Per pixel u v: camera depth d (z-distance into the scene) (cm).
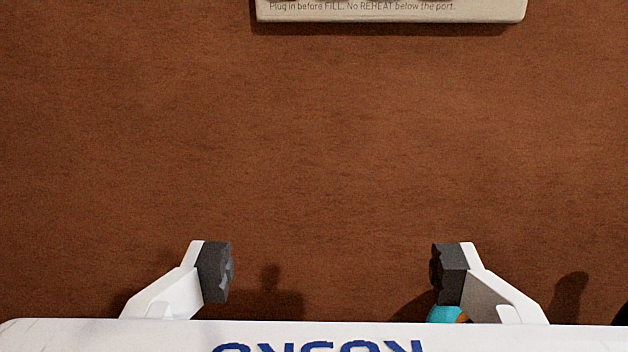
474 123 39.6
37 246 51.5
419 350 10.7
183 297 14.7
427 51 36.7
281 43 37.3
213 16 36.7
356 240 47.3
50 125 43.2
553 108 38.3
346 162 42.6
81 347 11.0
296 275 50.5
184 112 41.3
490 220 44.6
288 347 10.9
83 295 55.1
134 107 41.5
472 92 38.1
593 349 10.7
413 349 10.8
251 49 37.8
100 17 37.4
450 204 44.1
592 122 38.6
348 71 38.1
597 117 38.3
